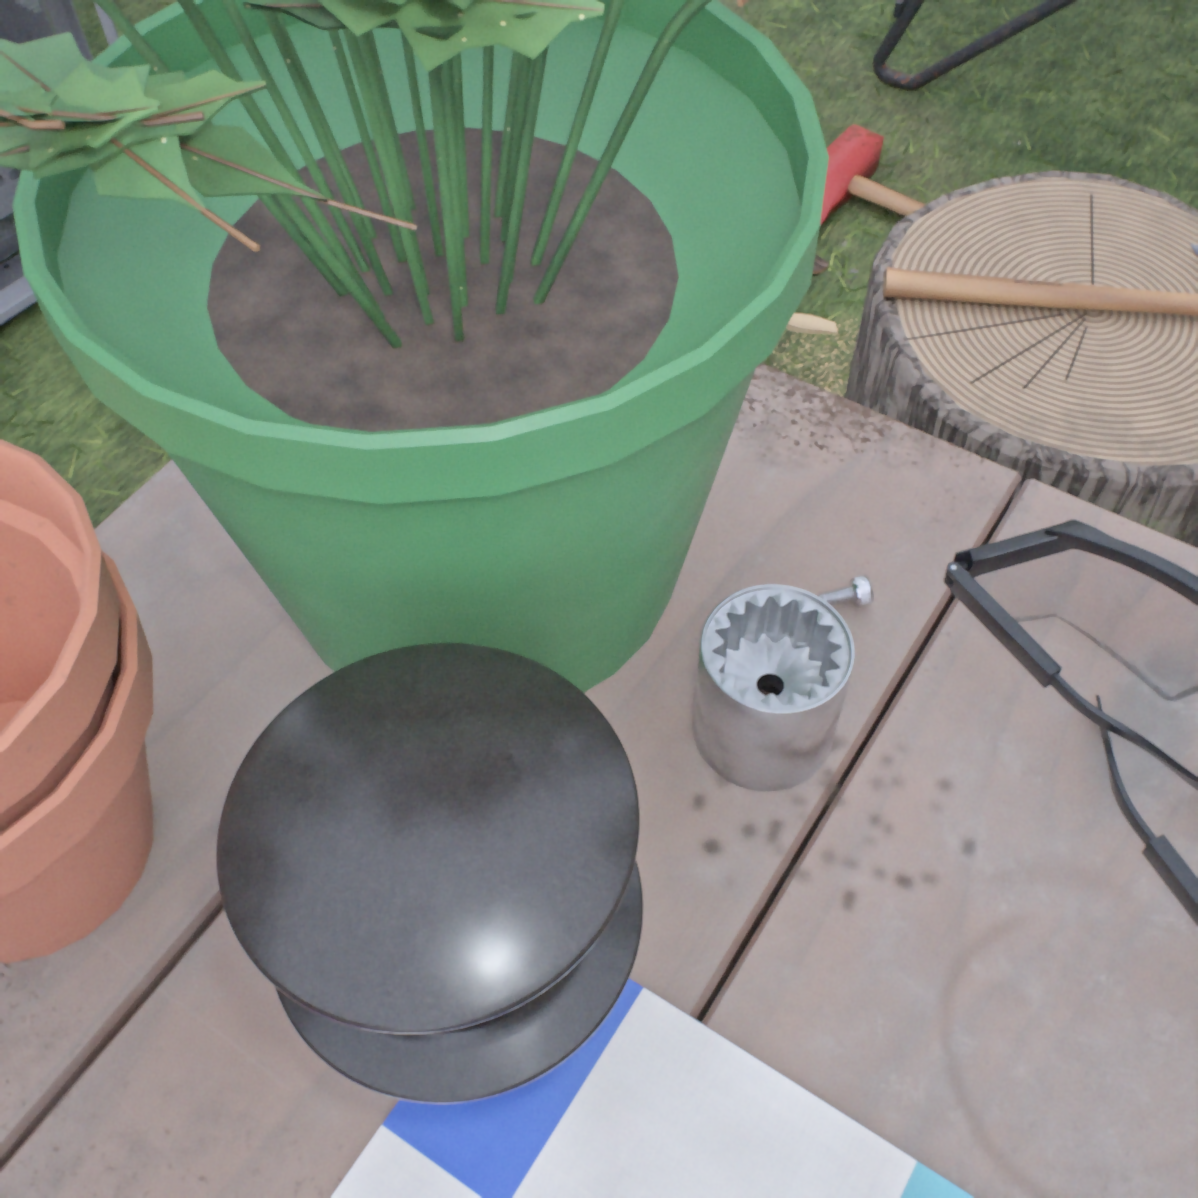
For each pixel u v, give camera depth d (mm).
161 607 463
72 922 377
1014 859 404
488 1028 309
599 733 301
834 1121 359
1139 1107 362
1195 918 364
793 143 351
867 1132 357
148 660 352
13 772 294
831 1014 378
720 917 395
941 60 2026
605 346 351
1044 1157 355
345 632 387
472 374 345
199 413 284
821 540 477
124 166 214
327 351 351
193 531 483
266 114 393
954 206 1387
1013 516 482
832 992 381
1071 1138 358
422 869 275
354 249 363
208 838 412
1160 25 2163
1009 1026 375
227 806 294
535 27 210
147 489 495
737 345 300
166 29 373
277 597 404
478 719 297
